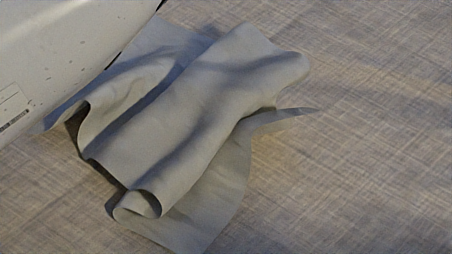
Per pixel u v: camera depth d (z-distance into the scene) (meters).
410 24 0.847
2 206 0.691
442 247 0.689
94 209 0.694
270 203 0.706
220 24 0.833
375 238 0.691
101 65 0.374
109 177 0.714
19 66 0.347
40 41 0.347
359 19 0.847
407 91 0.791
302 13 0.848
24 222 0.683
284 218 0.698
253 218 0.696
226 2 0.852
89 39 0.354
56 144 0.732
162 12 0.839
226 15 0.841
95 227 0.683
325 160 0.737
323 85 0.790
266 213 0.700
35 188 0.703
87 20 0.350
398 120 0.769
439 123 0.769
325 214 0.702
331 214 0.703
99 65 0.368
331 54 0.816
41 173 0.713
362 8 0.858
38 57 0.349
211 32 0.825
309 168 0.731
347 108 0.775
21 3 0.345
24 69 0.348
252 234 0.687
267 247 0.680
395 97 0.786
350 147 0.747
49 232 0.678
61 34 0.349
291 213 0.701
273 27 0.834
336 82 0.794
